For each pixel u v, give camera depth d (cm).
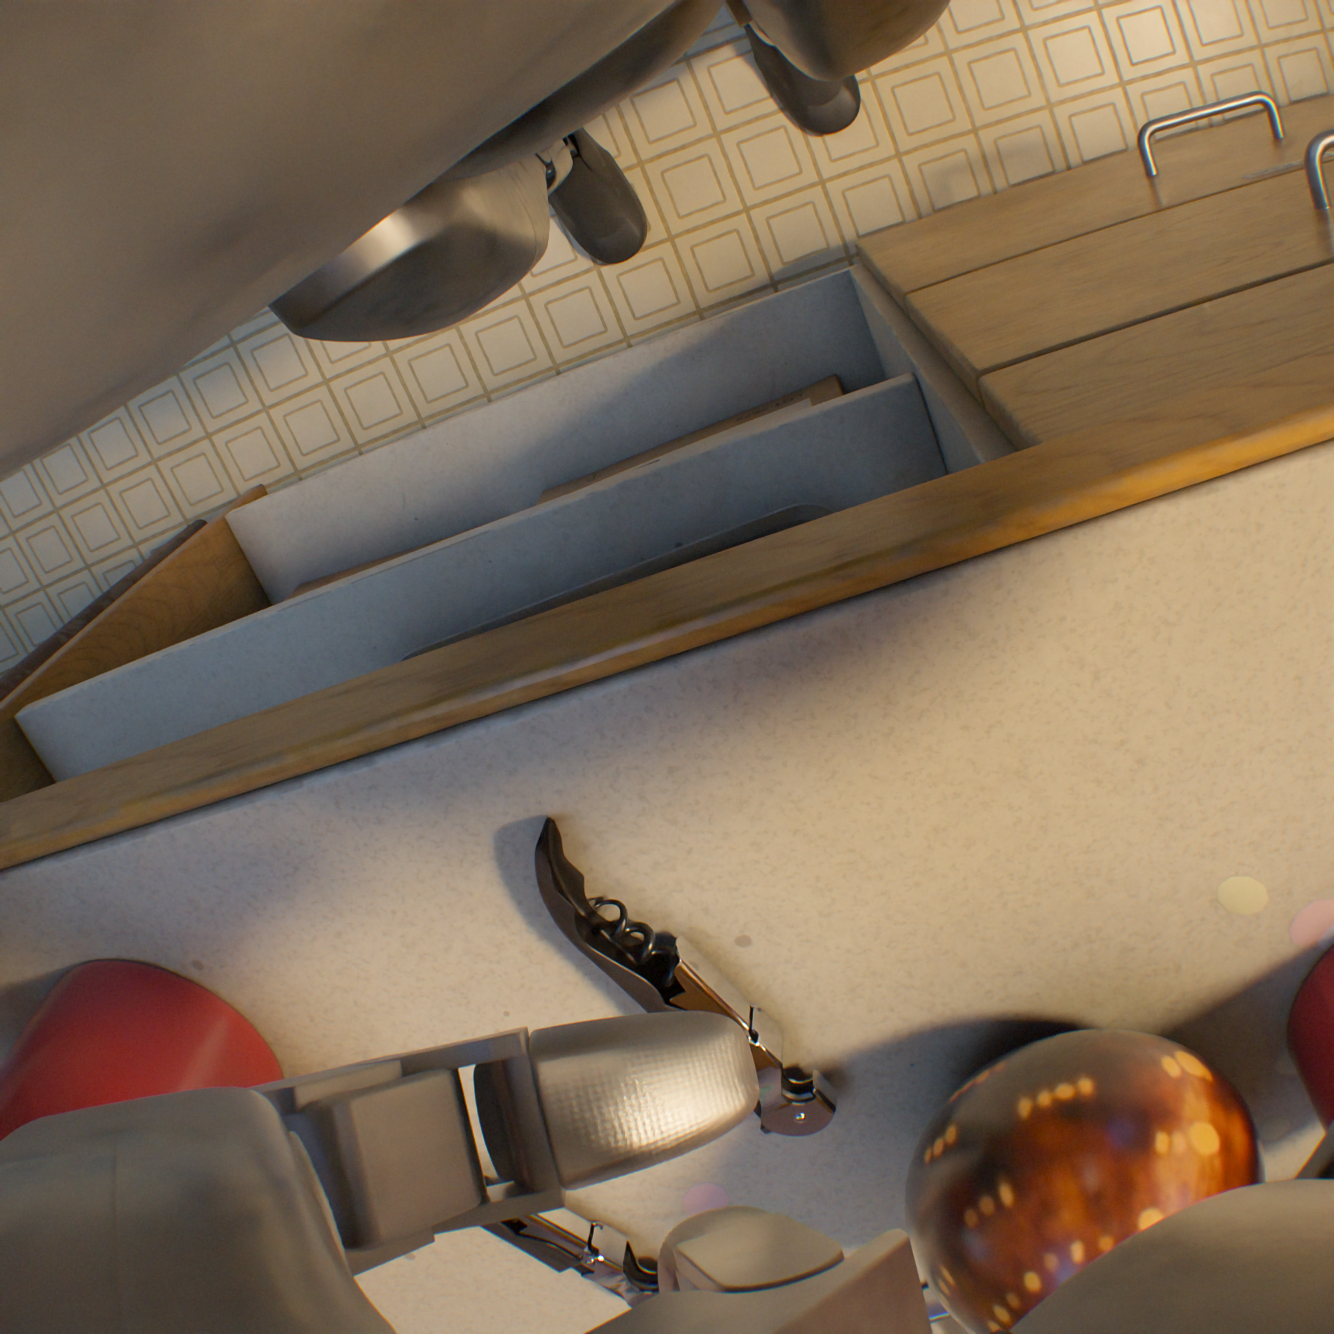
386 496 108.0
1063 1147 23.2
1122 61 95.0
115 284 6.9
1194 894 26.5
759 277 107.0
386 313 45.3
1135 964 27.5
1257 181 61.7
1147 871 26.2
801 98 97.0
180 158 5.8
